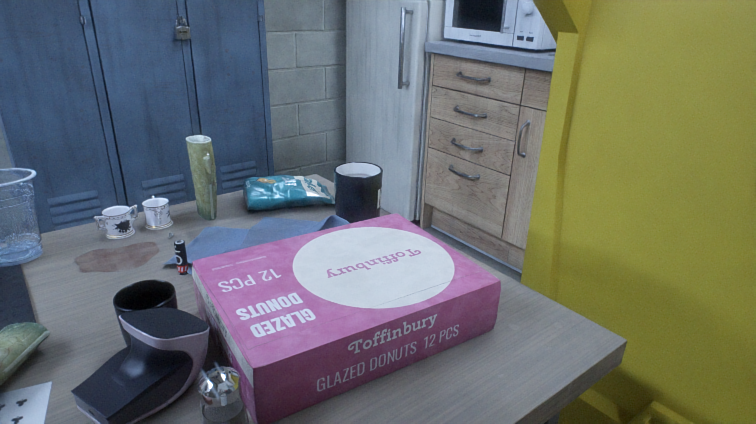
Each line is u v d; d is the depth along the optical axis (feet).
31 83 5.227
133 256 2.460
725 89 2.364
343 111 9.555
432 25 7.292
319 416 1.581
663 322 2.889
